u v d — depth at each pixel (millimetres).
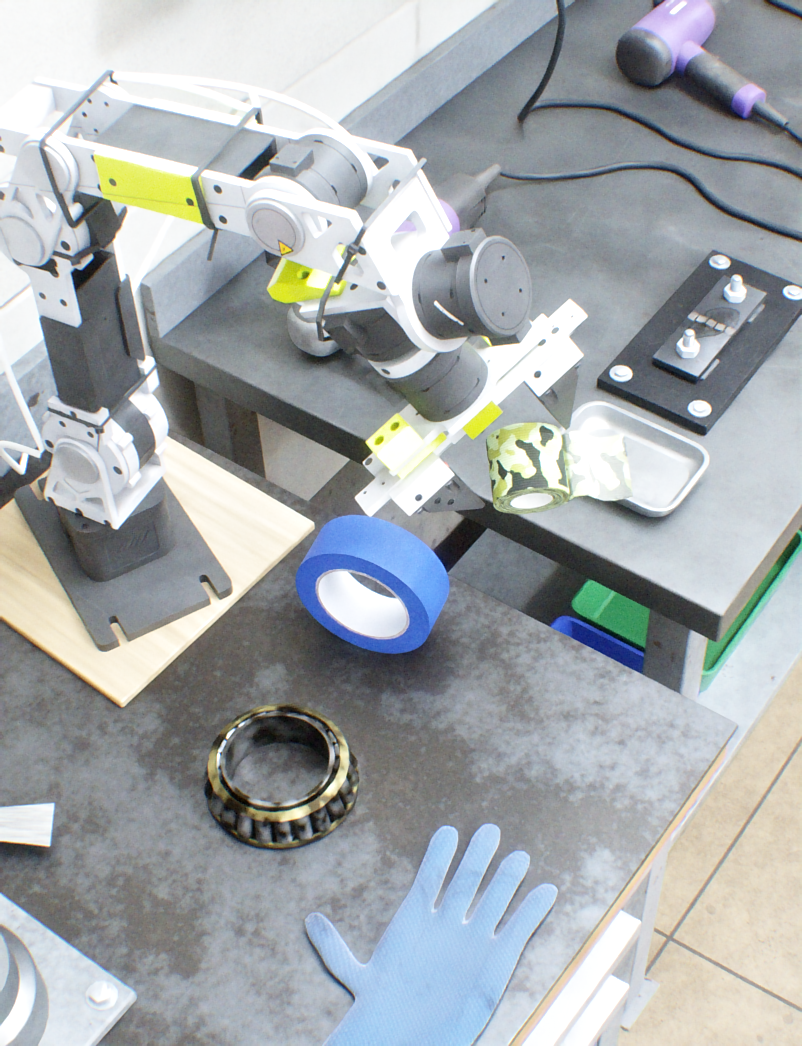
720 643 2243
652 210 1737
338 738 1249
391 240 1024
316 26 1641
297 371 1581
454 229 1665
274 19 1576
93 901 1197
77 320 1173
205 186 1003
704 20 1910
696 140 1825
